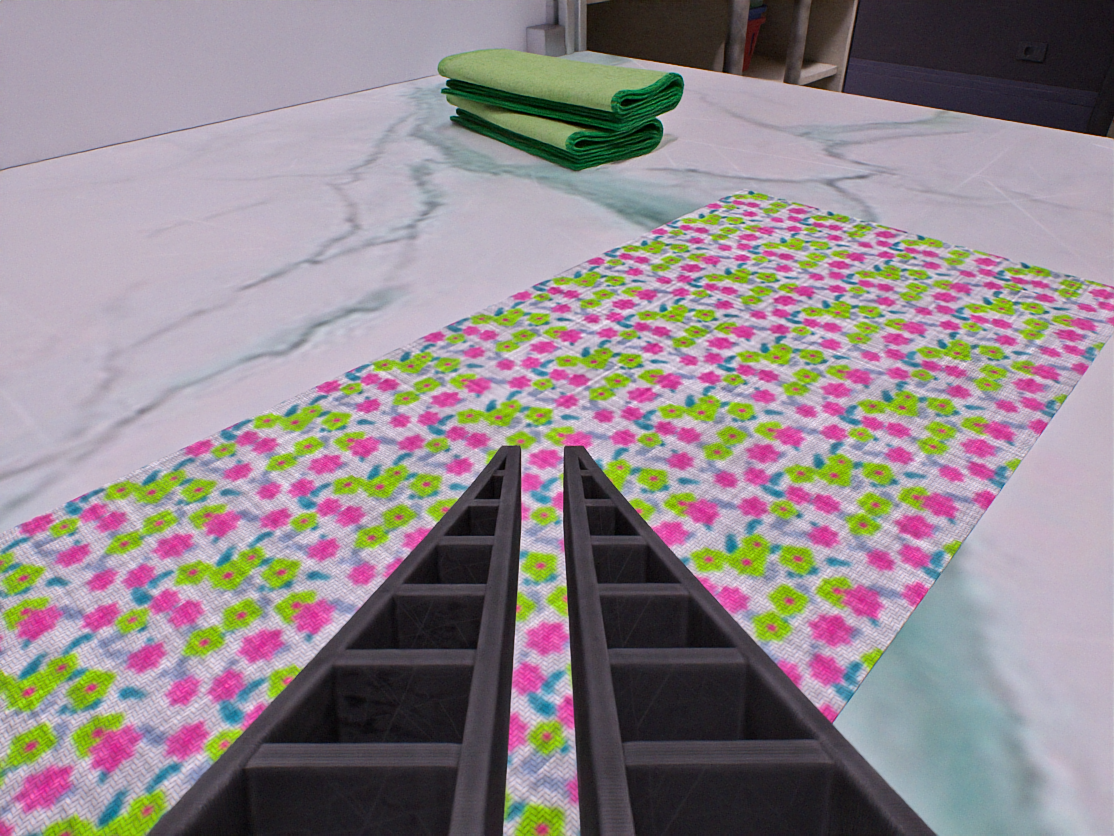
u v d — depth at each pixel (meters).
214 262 0.496
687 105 0.808
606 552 0.107
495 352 0.394
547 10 1.028
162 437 0.341
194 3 0.722
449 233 0.529
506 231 0.531
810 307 0.429
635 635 0.093
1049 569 0.270
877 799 0.059
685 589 0.093
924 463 0.316
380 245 0.514
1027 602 0.258
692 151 0.675
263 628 0.251
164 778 0.210
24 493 0.311
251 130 0.753
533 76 0.657
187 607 0.259
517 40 1.017
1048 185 0.593
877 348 0.392
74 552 0.281
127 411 0.358
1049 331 0.404
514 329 0.413
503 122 0.684
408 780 0.063
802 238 0.509
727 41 1.206
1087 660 0.239
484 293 0.453
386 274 0.477
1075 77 3.405
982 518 0.292
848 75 4.063
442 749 0.065
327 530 0.289
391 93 0.871
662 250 0.496
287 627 0.252
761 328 0.411
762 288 0.450
